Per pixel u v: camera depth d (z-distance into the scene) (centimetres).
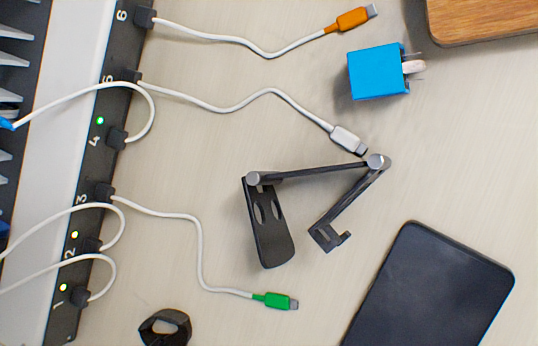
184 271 40.2
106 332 44.3
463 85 30.5
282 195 36.1
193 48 37.9
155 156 40.3
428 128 31.6
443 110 31.1
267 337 37.8
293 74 34.9
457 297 31.1
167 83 39.2
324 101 34.2
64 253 39.3
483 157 30.5
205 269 39.4
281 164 35.9
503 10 26.9
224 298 39.0
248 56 36.1
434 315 31.7
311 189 35.2
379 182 33.2
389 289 32.7
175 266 40.6
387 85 29.4
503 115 29.8
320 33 33.4
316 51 34.1
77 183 37.9
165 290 41.2
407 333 32.5
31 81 37.7
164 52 39.0
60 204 38.0
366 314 33.5
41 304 39.9
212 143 38.1
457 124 30.9
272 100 35.7
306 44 34.3
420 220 32.3
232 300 38.7
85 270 42.7
